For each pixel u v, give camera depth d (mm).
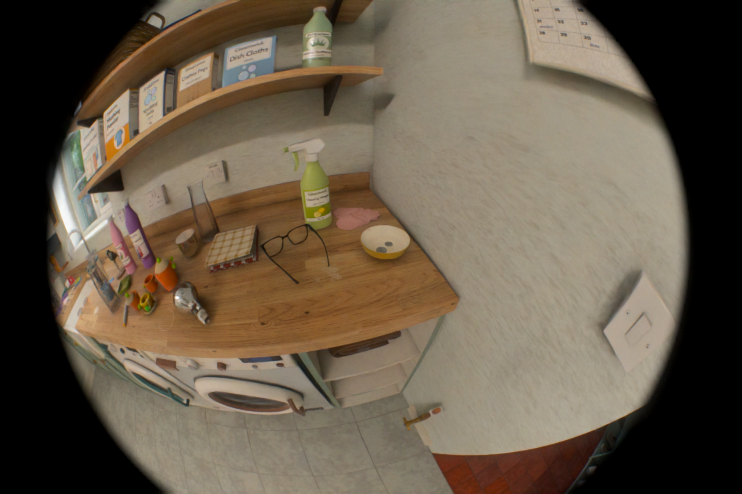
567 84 85
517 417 215
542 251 216
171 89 239
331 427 781
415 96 422
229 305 373
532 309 237
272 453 562
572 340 149
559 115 125
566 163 146
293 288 428
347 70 356
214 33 201
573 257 162
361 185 848
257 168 687
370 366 559
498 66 174
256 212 713
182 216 630
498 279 314
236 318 350
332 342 350
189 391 477
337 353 582
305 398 654
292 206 739
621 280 79
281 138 656
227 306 370
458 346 451
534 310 233
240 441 562
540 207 209
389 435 745
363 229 612
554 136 149
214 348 283
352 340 364
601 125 68
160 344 238
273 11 225
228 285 420
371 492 409
